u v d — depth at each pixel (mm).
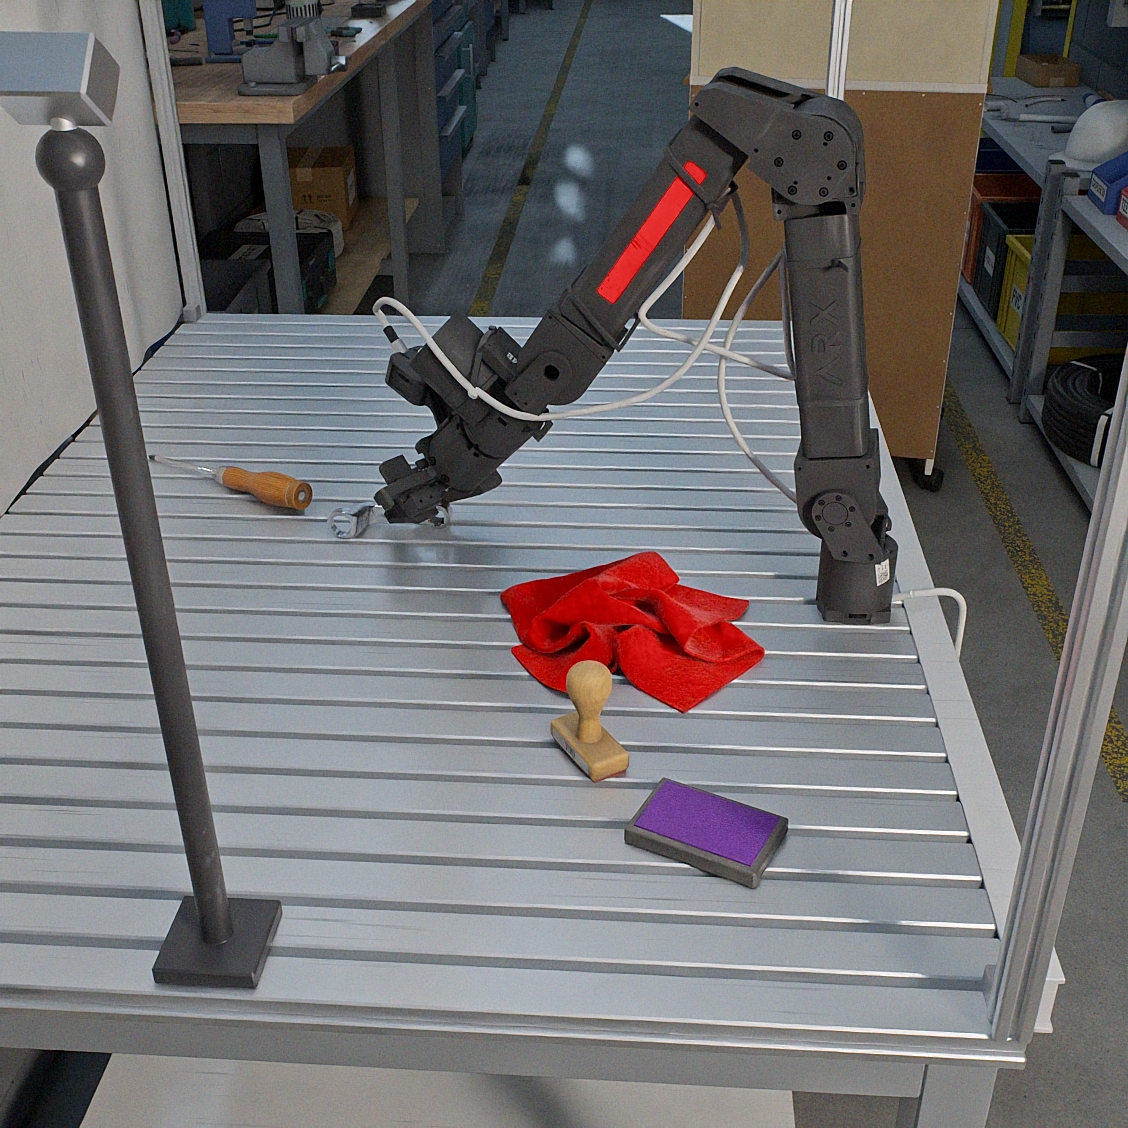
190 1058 1420
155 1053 782
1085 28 4326
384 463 1143
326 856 851
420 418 1443
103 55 532
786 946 772
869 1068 742
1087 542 578
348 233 4269
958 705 979
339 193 4245
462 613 1094
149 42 1573
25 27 1287
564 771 914
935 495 3051
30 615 1101
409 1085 1386
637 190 5477
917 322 2840
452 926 789
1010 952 681
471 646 1058
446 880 823
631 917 802
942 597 2662
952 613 2609
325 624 1082
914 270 2788
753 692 992
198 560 1183
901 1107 802
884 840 849
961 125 2630
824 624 1072
